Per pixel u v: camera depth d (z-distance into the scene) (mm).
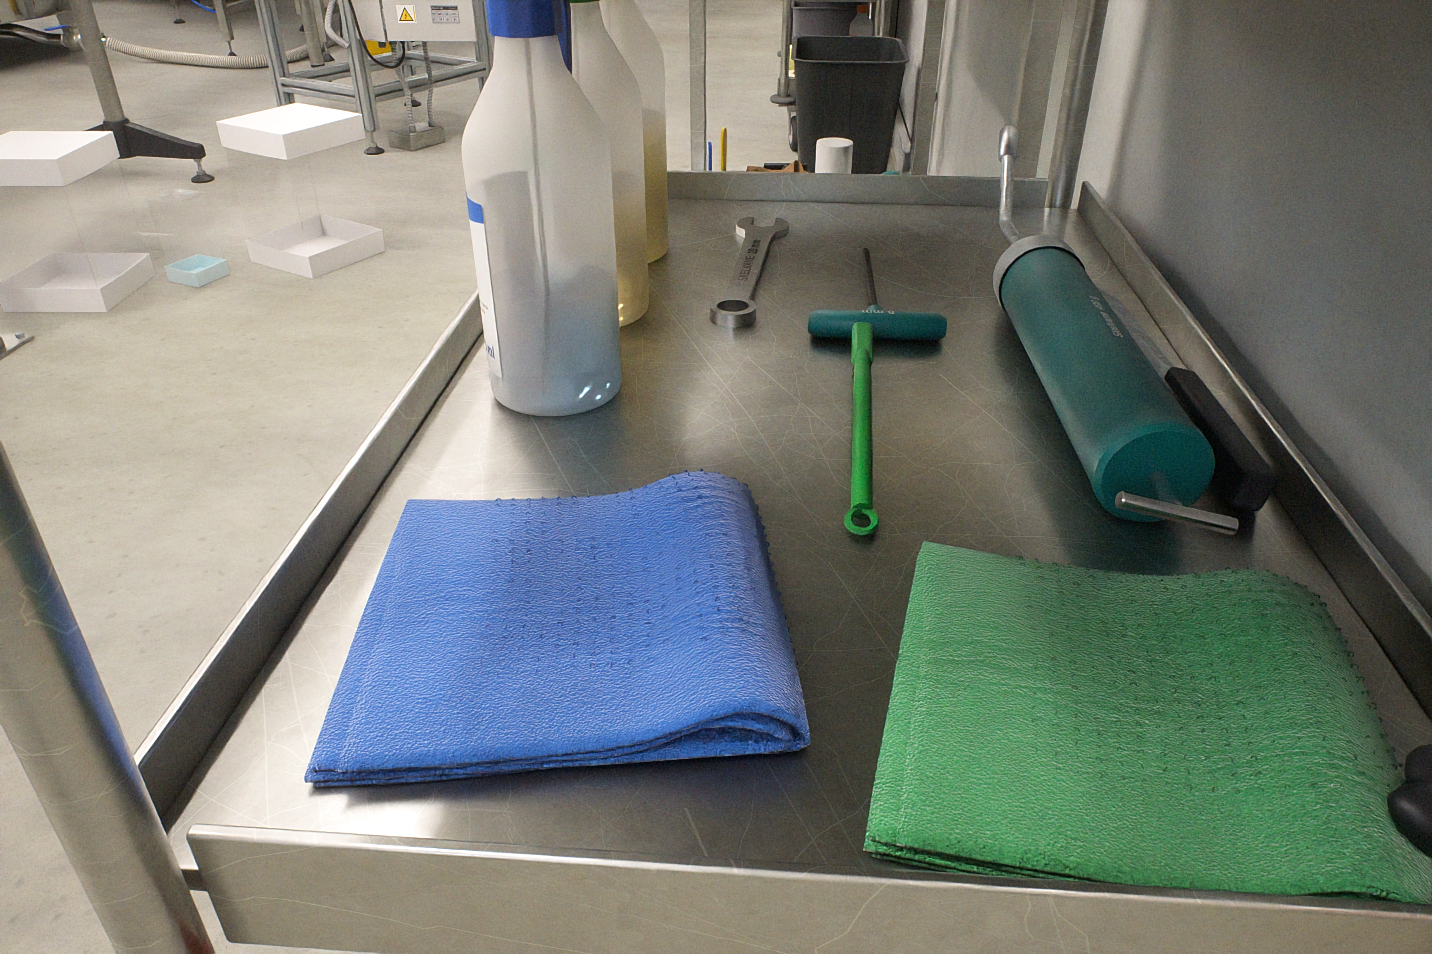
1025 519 509
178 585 1320
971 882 305
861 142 2525
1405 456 472
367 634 423
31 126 3356
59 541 1401
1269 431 540
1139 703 388
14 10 3981
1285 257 596
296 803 360
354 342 1946
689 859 311
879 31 2907
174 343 1941
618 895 317
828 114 2490
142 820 301
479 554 462
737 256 823
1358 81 525
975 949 318
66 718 271
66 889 941
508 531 480
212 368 1851
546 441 574
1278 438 530
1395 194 489
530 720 378
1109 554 485
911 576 470
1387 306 492
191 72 4103
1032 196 927
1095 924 307
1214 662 403
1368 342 506
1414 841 318
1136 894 301
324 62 4282
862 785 367
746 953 328
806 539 495
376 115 3035
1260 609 414
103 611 1276
